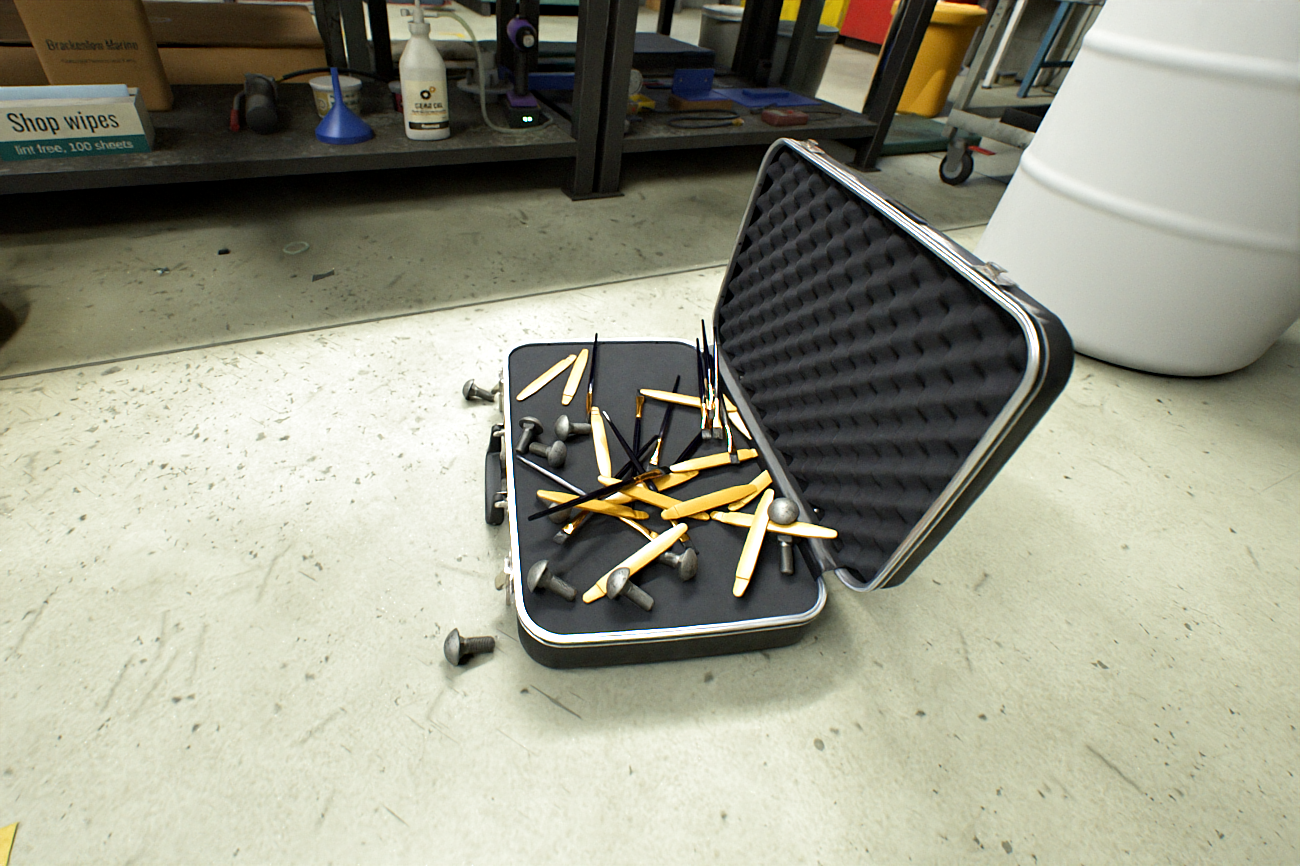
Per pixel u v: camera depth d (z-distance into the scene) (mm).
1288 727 544
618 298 1087
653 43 2352
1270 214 814
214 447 724
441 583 599
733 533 606
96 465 688
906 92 2462
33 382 793
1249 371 1042
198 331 912
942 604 622
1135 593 650
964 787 486
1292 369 1058
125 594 566
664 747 493
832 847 447
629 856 434
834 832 454
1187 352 946
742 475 673
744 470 679
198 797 443
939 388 469
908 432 492
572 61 2013
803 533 563
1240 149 798
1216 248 857
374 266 1118
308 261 1114
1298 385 1016
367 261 1131
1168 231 878
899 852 447
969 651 581
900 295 509
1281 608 648
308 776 459
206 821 432
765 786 476
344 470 710
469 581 603
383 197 1387
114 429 736
